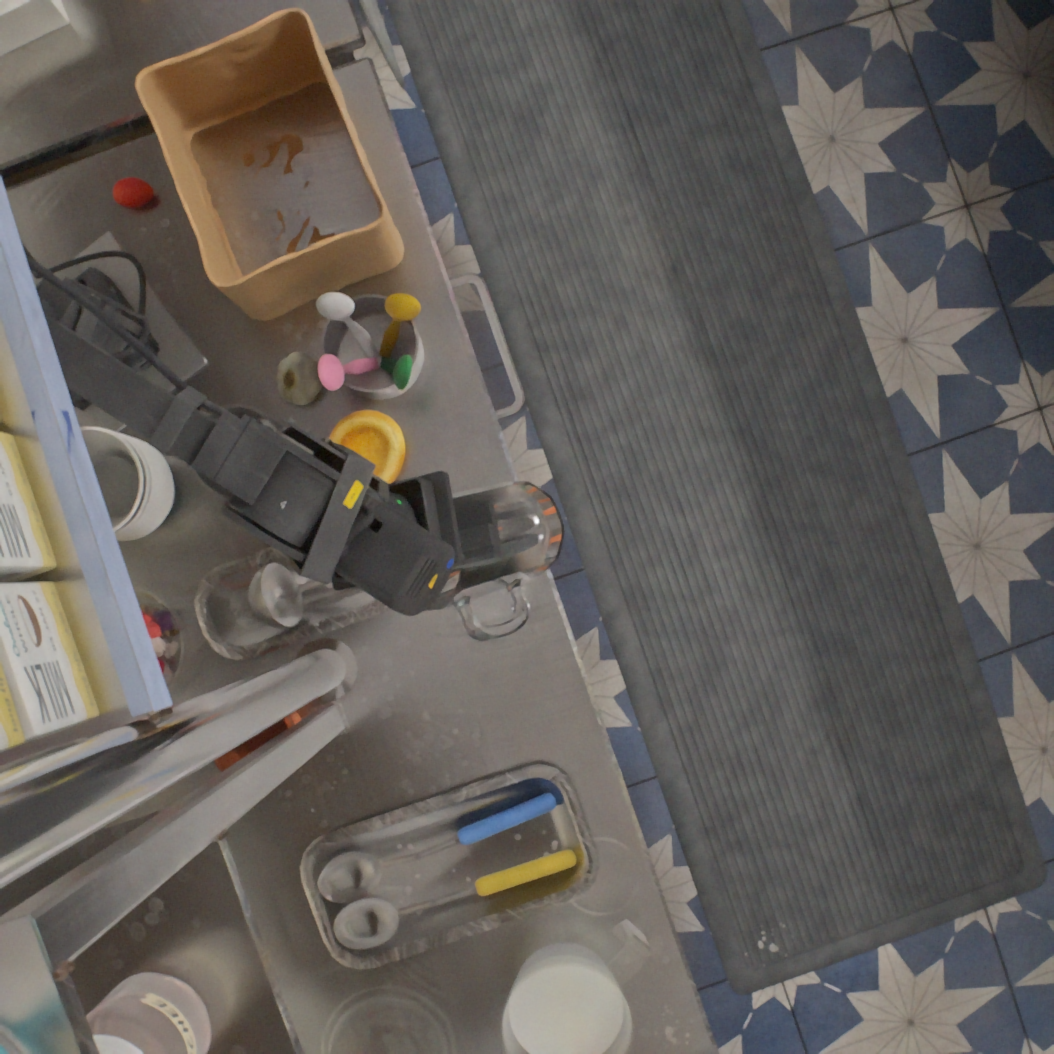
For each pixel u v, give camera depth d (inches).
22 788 24.41
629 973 64.54
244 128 65.45
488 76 95.13
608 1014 61.36
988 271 94.91
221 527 65.03
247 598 64.92
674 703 94.07
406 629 64.91
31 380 33.36
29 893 38.02
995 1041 93.71
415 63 95.15
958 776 93.94
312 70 64.49
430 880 64.62
